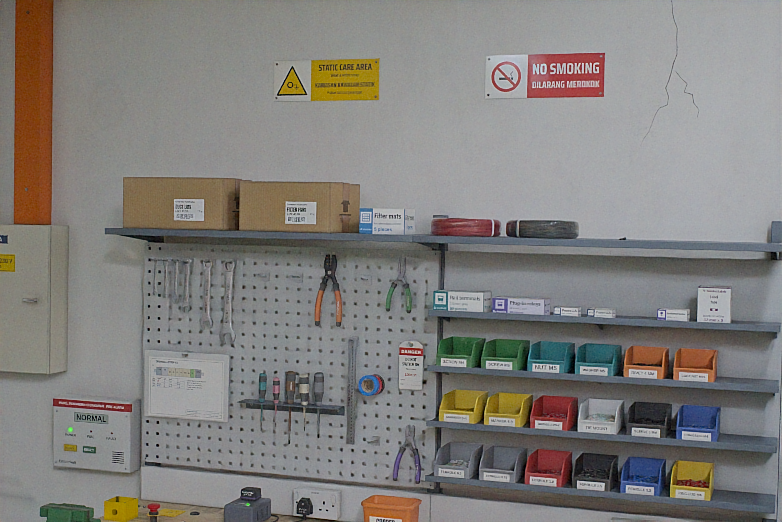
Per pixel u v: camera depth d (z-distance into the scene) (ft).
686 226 11.308
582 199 11.617
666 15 11.313
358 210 12.018
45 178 13.422
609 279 11.346
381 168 12.271
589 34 11.551
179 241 13.043
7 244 13.293
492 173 11.898
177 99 13.003
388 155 12.243
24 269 13.230
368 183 12.322
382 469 12.060
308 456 12.316
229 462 12.923
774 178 11.042
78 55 13.386
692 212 11.287
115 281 13.315
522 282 11.617
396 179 12.223
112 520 12.061
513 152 11.823
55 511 10.828
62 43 13.449
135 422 13.146
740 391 10.989
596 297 11.390
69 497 13.586
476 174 11.951
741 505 10.432
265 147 12.683
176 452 12.809
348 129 12.376
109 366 13.370
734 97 11.135
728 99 11.153
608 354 11.334
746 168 11.119
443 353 11.528
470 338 11.765
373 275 12.033
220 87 12.833
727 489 11.051
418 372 11.829
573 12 11.594
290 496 12.387
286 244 12.636
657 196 11.387
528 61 11.742
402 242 12.221
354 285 12.101
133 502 12.152
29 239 13.199
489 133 11.896
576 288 11.449
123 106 13.220
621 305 11.316
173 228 11.959
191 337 12.713
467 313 11.179
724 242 10.470
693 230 11.288
